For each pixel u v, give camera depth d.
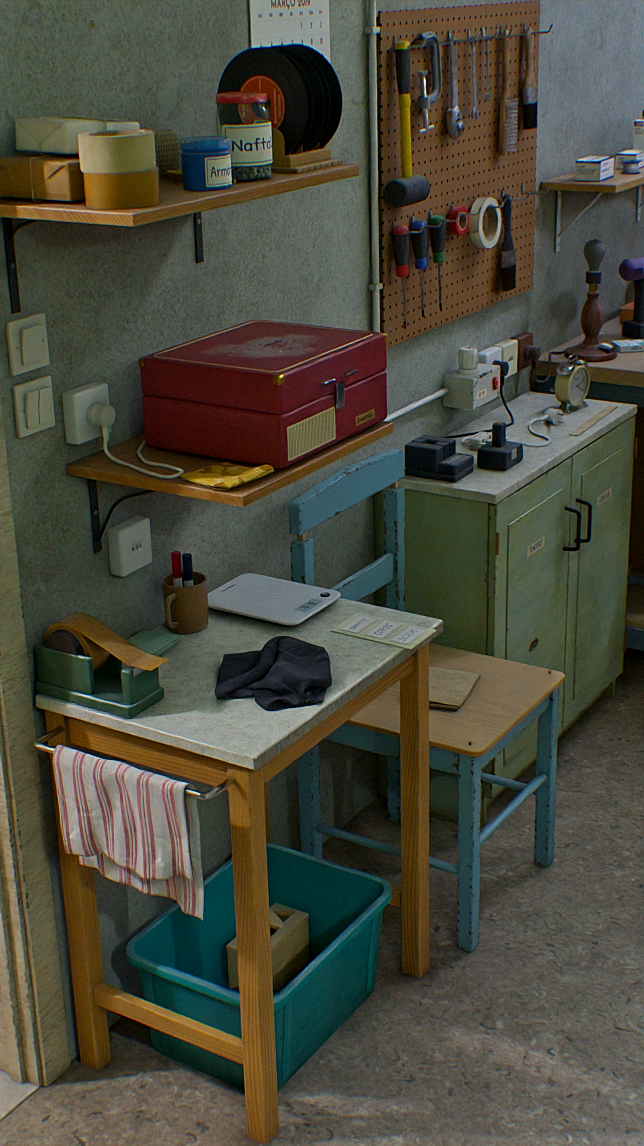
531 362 3.857
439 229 3.279
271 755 2.299
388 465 3.163
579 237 4.051
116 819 2.376
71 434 2.442
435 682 3.112
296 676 2.436
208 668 2.555
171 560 2.676
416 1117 2.605
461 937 3.035
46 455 2.424
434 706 3.032
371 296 3.191
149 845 2.337
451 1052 2.759
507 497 3.232
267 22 2.709
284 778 3.237
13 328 2.298
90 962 2.658
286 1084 2.691
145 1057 2.769
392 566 3.270
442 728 2.956
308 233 2.948
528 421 3.673
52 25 2.268
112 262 2.477
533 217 3.738
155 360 2.445
